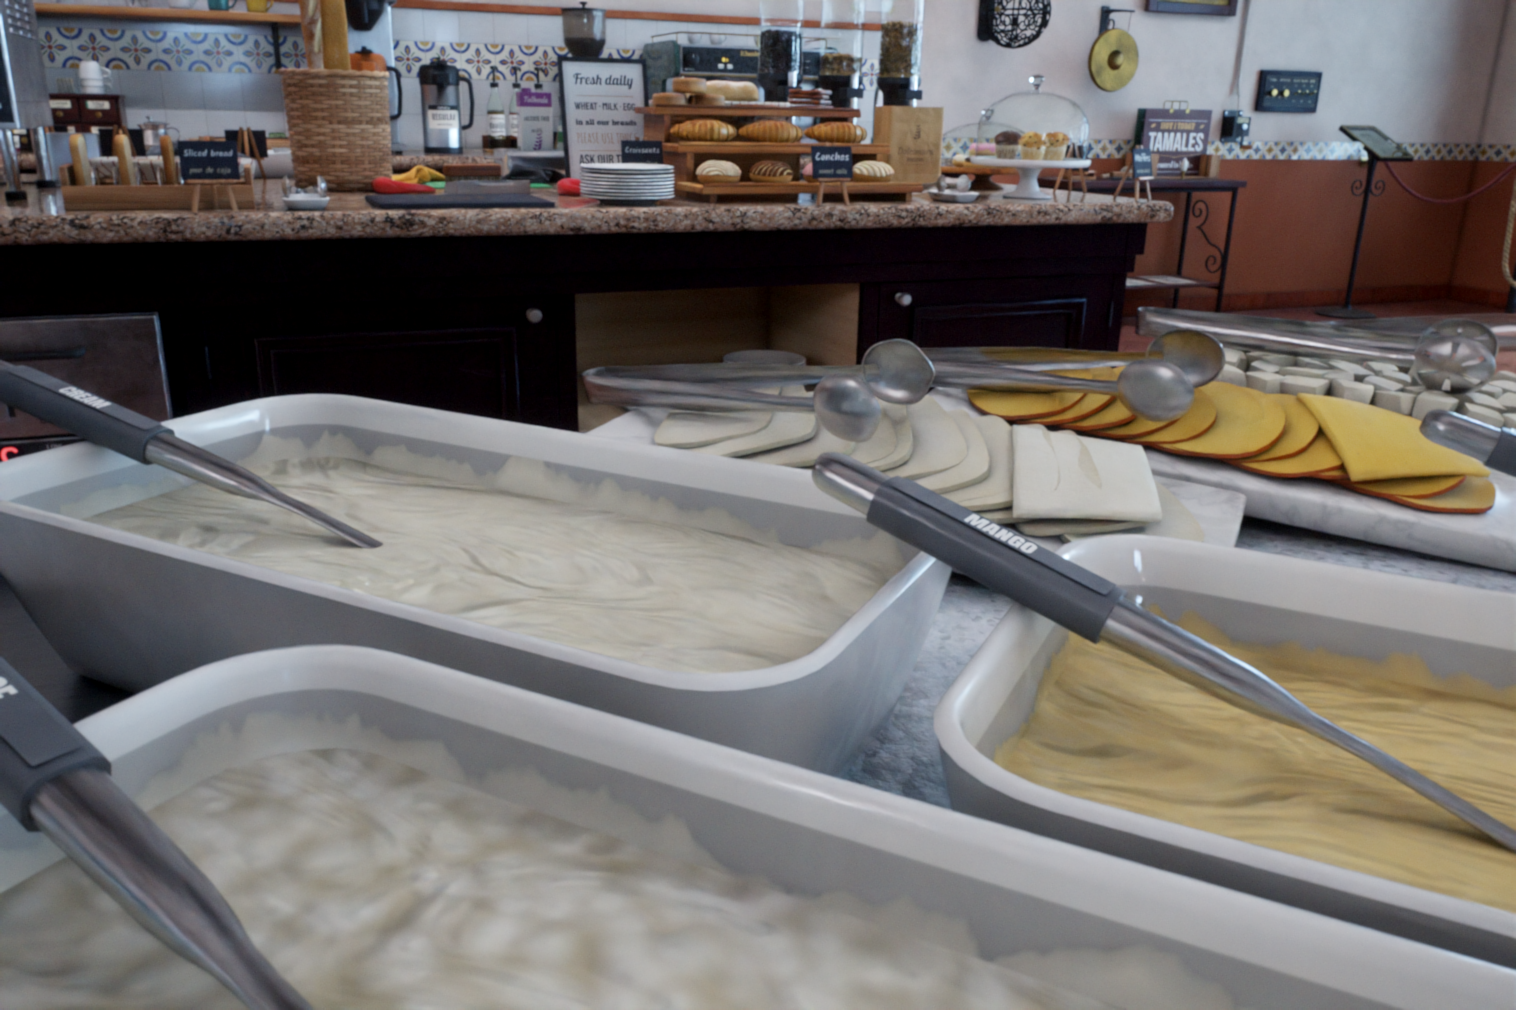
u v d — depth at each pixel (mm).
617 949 222
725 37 5532
